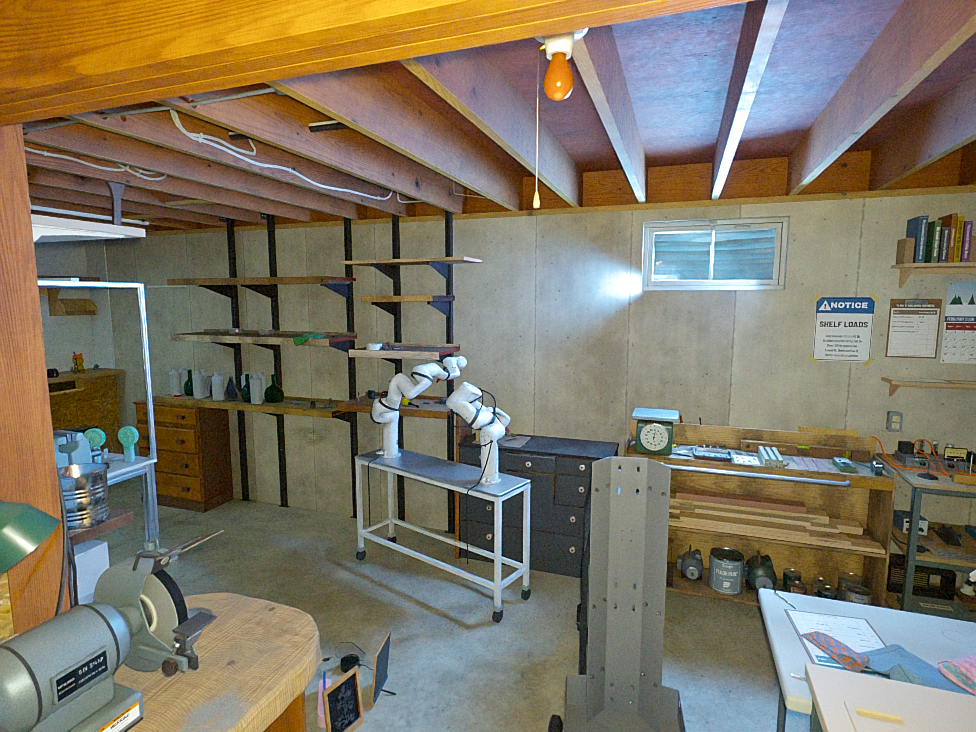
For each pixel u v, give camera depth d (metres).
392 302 3.880
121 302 4.925
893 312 2.949
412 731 2.172
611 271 3.433
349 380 4.140
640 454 2.949
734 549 3.014
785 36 1.693
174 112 2.069
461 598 3.135
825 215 3.009
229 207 3.879
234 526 4.125
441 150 2.436
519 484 2.968
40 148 2.373
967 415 2.895
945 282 2.861
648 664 2.028
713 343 3.279
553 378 3.641
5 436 1.188
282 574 3.407
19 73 0.890
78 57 0.842
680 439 3.162
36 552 1.256
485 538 3.527
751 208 3.128
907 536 2.804
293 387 4.381
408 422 4.058
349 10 0.679
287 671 1.204
